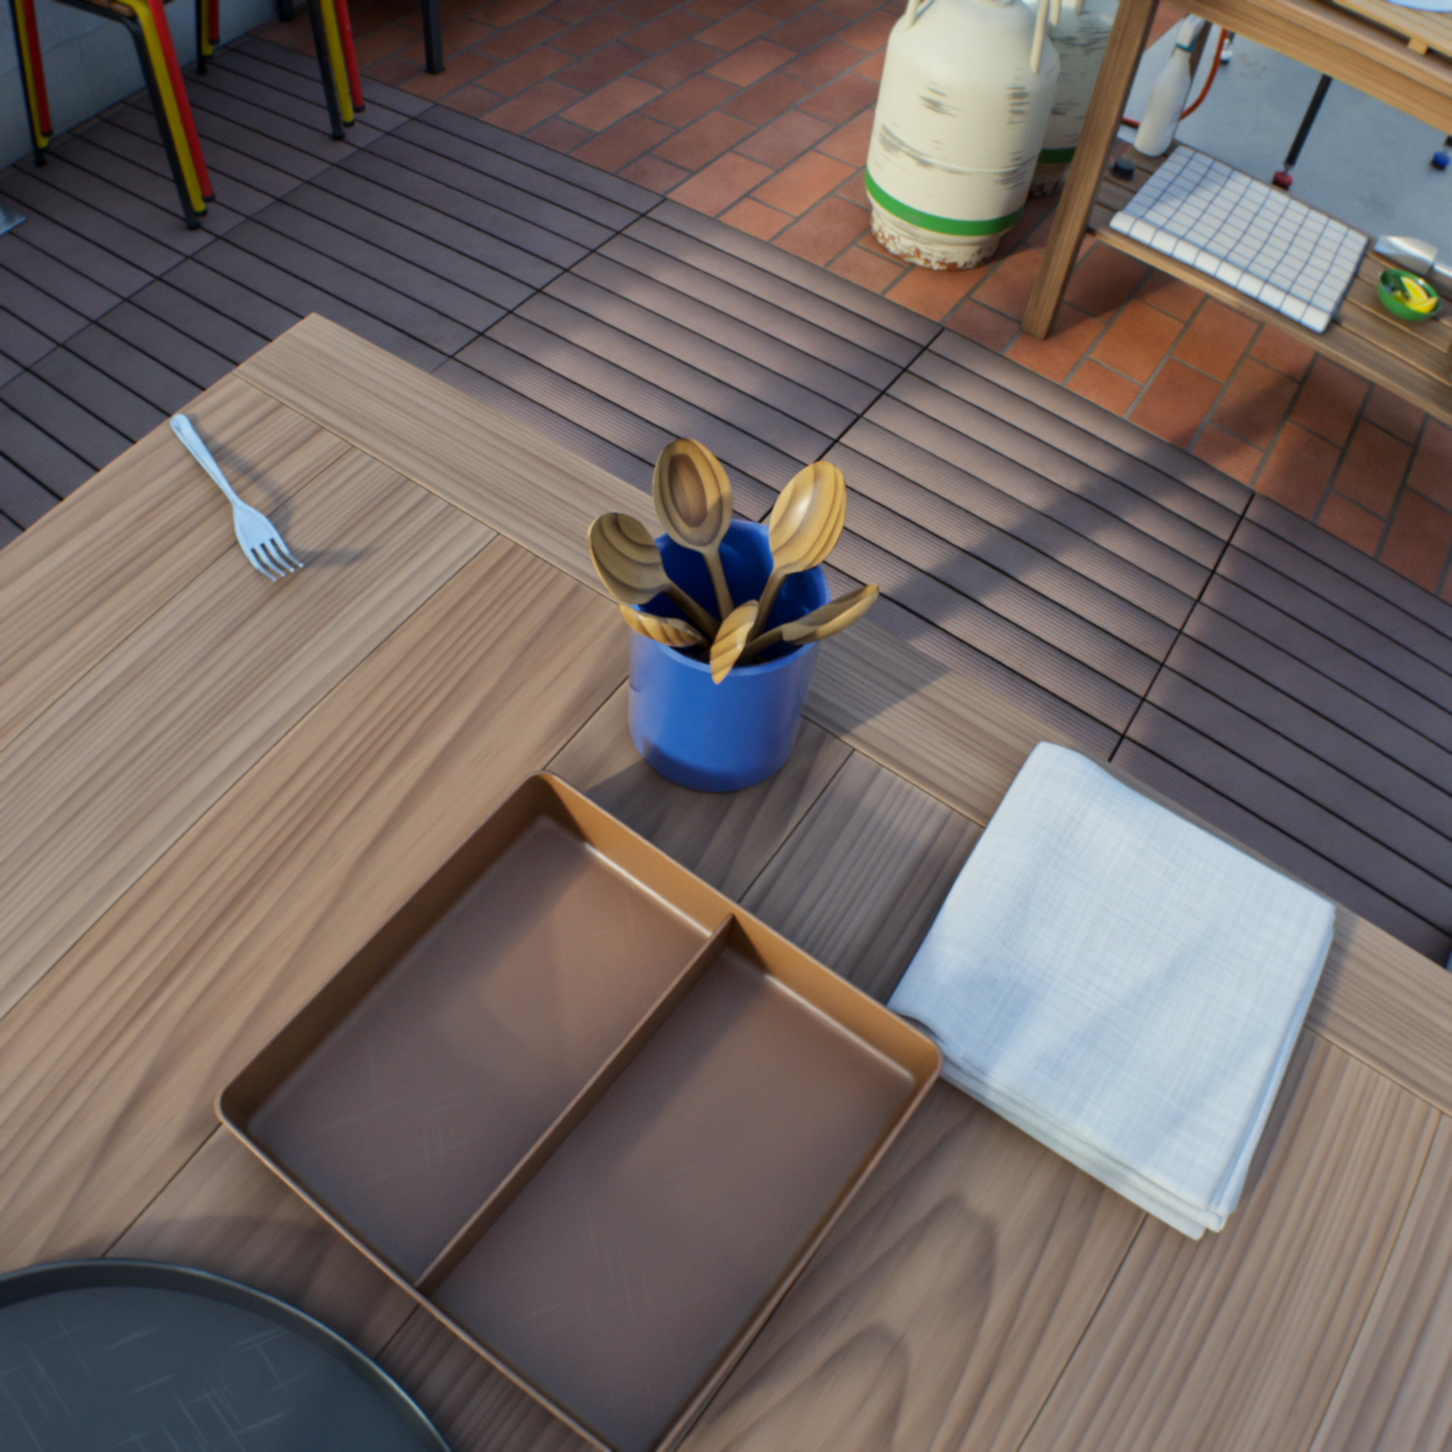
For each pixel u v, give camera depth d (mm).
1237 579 1813
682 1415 470
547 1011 603
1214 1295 541
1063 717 1646
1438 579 1852
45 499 1755
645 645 607
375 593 746
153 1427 474
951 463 1906
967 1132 584
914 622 1720
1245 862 655
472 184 2258
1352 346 1818
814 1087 590
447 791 673
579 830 652
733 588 680
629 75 2532
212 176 2252
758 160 2359
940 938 612
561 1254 537
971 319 2113
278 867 640
